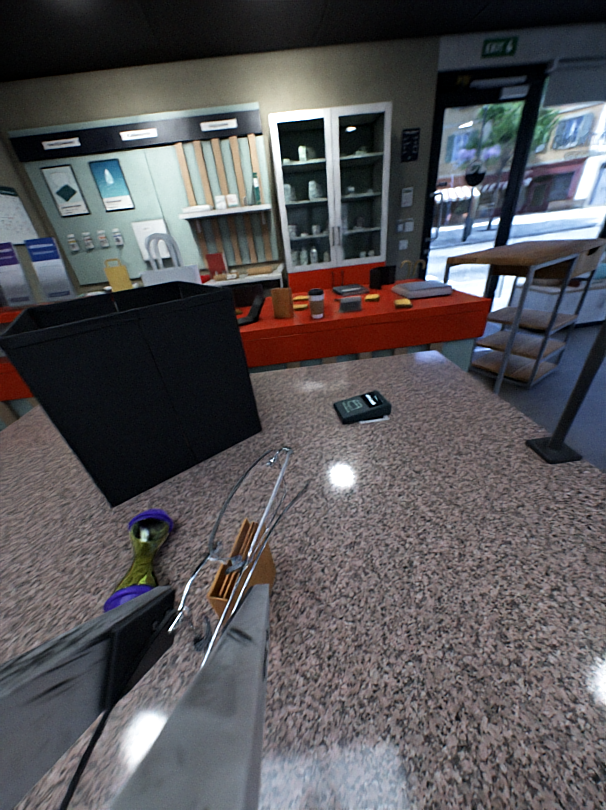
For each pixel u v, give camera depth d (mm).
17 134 2272
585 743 235
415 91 2385
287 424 688
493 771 229
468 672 281
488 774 228
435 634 310
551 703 257
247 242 2826
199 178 2532
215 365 541
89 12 1631
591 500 429
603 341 403
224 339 534
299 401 776
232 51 2136
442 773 231
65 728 57
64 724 57
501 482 475
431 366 875
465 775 229
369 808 220
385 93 2375
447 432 600
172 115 2306
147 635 84
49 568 426
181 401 525
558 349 2155
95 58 2020
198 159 2446
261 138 2433
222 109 2316
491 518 422
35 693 52
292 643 317
